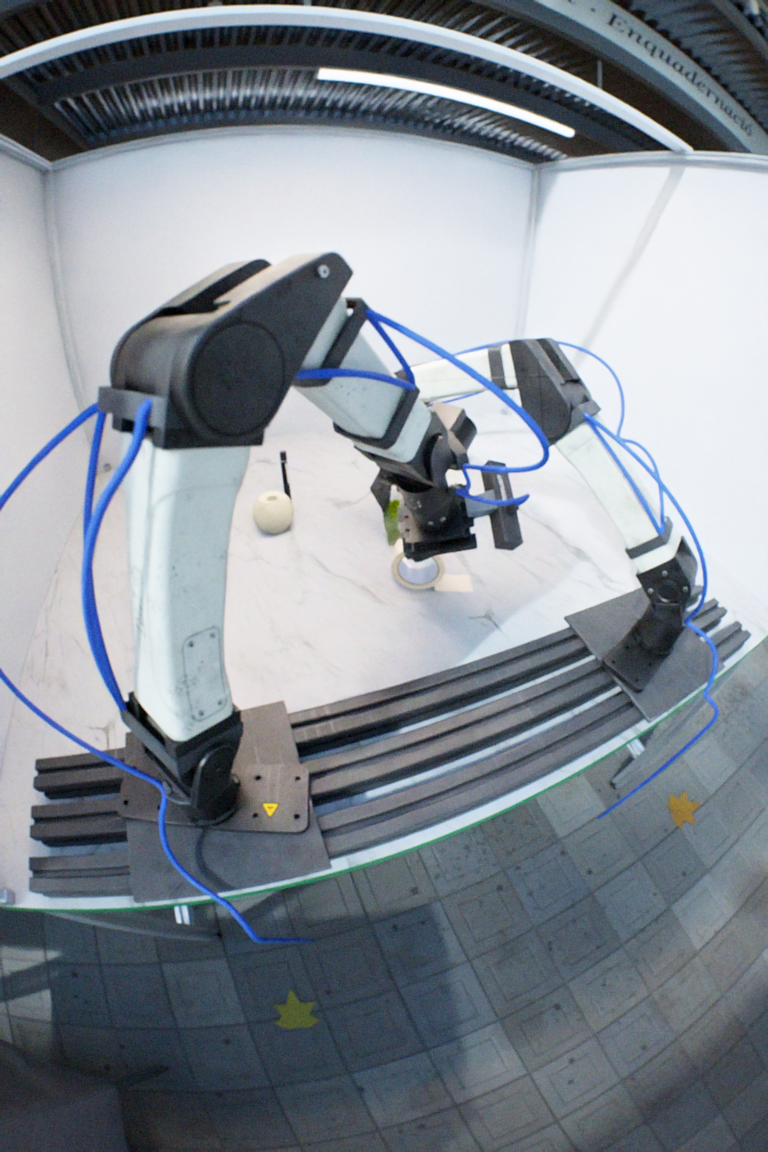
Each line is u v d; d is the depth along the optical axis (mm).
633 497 435
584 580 693
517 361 440
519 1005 621
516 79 1084
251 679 520
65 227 583
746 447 621
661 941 688
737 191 402
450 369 533
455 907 862
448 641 584
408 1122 357
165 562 201
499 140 1998
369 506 858
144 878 272
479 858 974
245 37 729
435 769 433
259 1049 510
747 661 1483
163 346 156
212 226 740
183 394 151
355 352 258
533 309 1110
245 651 556
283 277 163
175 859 280
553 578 696
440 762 425
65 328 726
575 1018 562
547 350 464
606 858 932
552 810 1076
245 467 213
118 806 316
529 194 898
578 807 1076
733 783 1047
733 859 830
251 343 167
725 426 656
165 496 183
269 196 738
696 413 717
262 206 749
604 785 1128
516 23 635
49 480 683
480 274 1038
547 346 461
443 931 808
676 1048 395
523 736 464
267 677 524
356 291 972
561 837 1007
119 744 422
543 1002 618
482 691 486
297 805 344
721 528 722
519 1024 577
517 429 1259
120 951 649
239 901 843
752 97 510
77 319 740
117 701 254
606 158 621
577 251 864
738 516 675
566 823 1038
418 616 621
